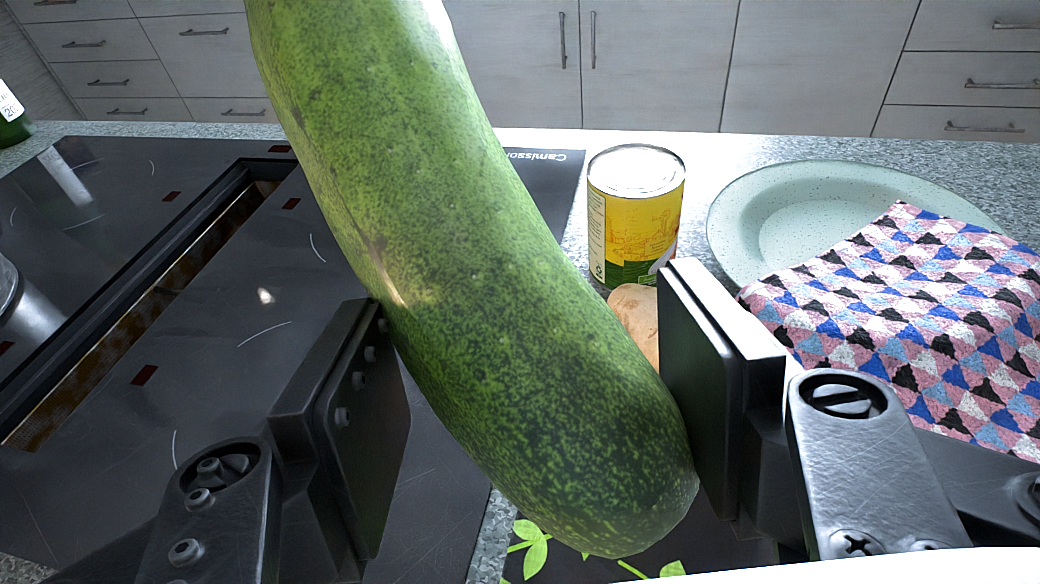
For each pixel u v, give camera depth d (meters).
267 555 0.055
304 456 0.073
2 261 0.547
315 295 0.498
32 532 0.359
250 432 0.398
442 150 0.102
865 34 1.474
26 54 2.197
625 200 0.394
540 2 1.618
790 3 1.466
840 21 1.467
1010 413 0.344
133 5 1.946
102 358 0.538
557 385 0.089
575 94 1.798
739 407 0.073
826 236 0.481
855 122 1.647
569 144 0.646
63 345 0.510
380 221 0.100
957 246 0.437
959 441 0.062
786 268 0.443
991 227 0.447
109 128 0.827
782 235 0.488
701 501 0.331
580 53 1.709
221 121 2.240
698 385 0.086
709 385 0.080
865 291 0.417
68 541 0.352
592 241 0.450
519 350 0.090
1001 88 1.448
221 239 0.674
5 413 0.461
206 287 0.523
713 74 1.647
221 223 0.672
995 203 0.495
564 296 0.097
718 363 0.075
